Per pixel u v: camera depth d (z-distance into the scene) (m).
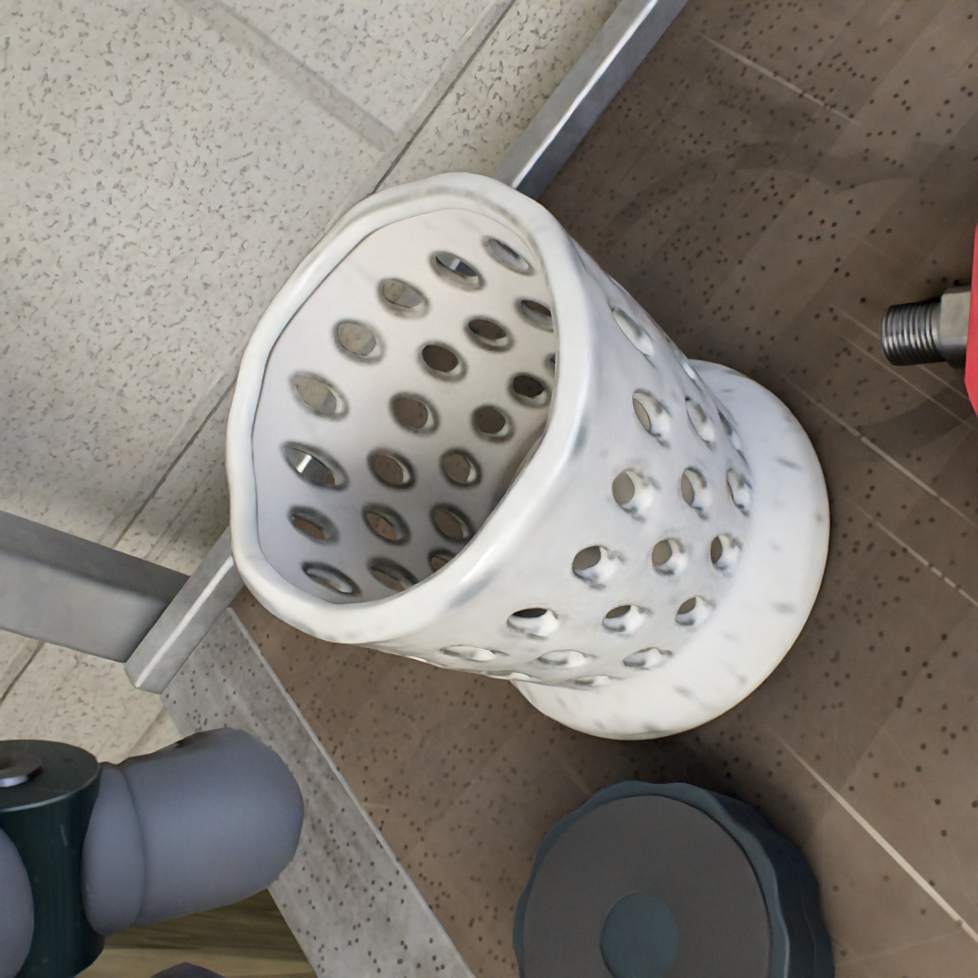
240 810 0.112
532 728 0.374
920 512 0.325
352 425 0.346
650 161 0.410
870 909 0.304
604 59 0.420
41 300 0.487
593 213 0.418
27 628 0.448
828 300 0.358
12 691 0.580
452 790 0.384
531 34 0.529
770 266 0.373
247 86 0.481
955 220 0.343
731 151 0.393
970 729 0.303
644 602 0.298
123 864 0.107
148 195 0.485
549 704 0.354
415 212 0.304
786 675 0.333
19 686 0.580
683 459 0.291
